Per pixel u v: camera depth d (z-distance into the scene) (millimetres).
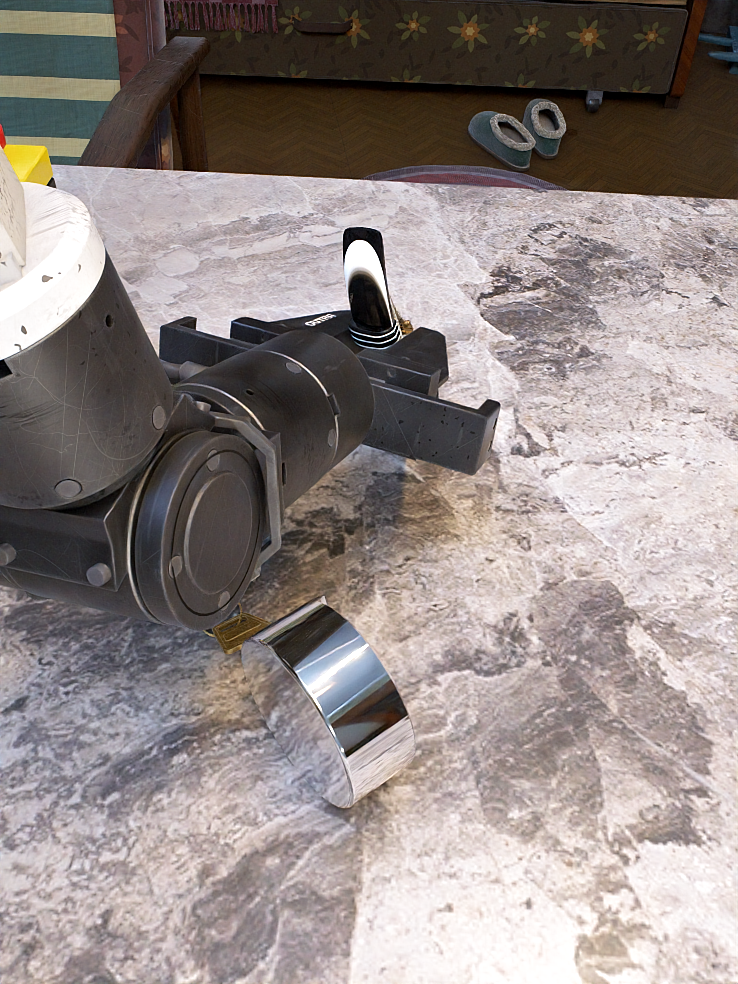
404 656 412
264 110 2463
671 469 496
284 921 333
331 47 2399
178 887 341
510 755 379
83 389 212
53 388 207
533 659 412
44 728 385
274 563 448
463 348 567
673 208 687
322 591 436
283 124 2407
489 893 341
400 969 322
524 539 461
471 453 368
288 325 430
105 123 1080
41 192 216
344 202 687
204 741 382
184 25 2378
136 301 596
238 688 400
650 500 480
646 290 613
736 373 554
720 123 2448
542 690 401
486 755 379
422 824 359
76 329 205
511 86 2440
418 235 656
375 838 355
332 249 642
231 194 693
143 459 244
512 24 2327
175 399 260
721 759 379
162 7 1336
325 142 2339
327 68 2439
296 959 324
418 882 343
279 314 588
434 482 487
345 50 2403
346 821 359
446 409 365
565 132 2397
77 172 714
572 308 597
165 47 1320
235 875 344
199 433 263
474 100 2523
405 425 375
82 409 215
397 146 2329
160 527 242
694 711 395
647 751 381
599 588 440
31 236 204
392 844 353
